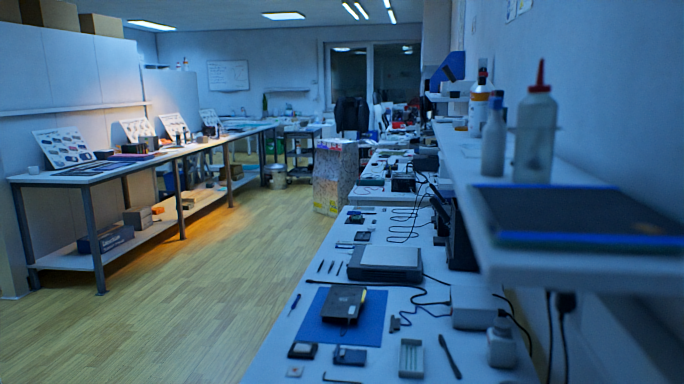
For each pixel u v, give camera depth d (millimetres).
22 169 3276
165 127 4904
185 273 3561
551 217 597
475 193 787
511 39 1749
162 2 6312
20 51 3237
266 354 1168
